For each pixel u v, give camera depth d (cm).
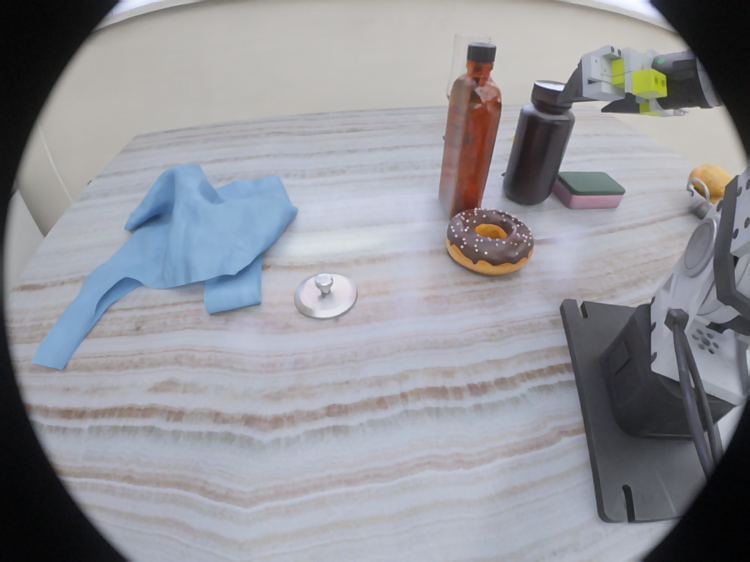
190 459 23.3
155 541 19.0
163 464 22.9
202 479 22.4
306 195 51.1
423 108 83.2
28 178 82.0
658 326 21.6
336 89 86.6
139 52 70.3
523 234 37.0
